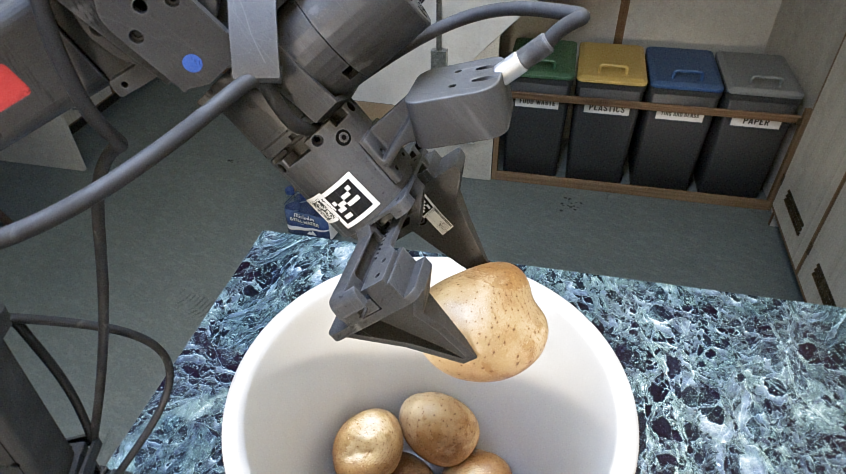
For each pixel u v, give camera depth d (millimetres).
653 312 877
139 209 2520
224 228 2411
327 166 314
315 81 293
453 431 592
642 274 2160
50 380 1853
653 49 2481
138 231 2407
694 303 889
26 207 2547
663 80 2262
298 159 317
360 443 570
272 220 2444
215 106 256
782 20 2583
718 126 2314
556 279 934
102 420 1740
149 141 2946
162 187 2641
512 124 2500
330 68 293
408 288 291
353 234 336
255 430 455
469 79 294
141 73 282
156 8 256
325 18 279
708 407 753
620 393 441
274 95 280
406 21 286
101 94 3063
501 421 632
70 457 514
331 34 282
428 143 299
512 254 2256
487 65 305
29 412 455
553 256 2243
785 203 2161
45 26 249
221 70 277
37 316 445
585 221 2398
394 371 622
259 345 483
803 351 817
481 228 2378
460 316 358
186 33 264
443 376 632
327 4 277
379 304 293
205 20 262
